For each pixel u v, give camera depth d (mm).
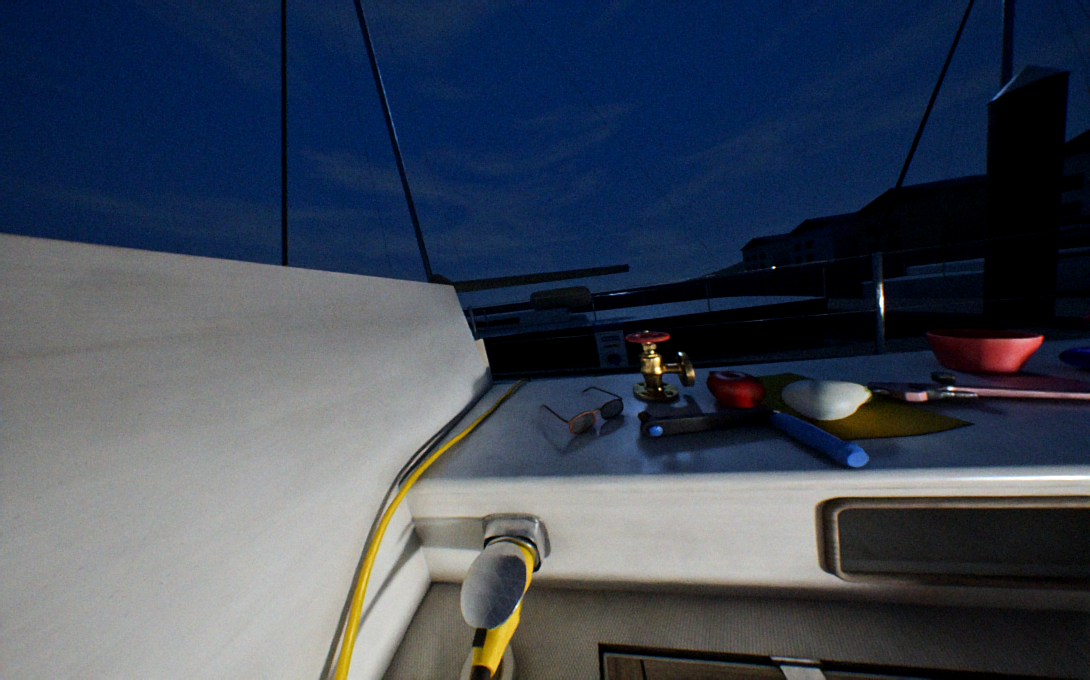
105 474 144
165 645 153
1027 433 286
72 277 146
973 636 252
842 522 357
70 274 145
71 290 145
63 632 126
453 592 351
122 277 162
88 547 136
